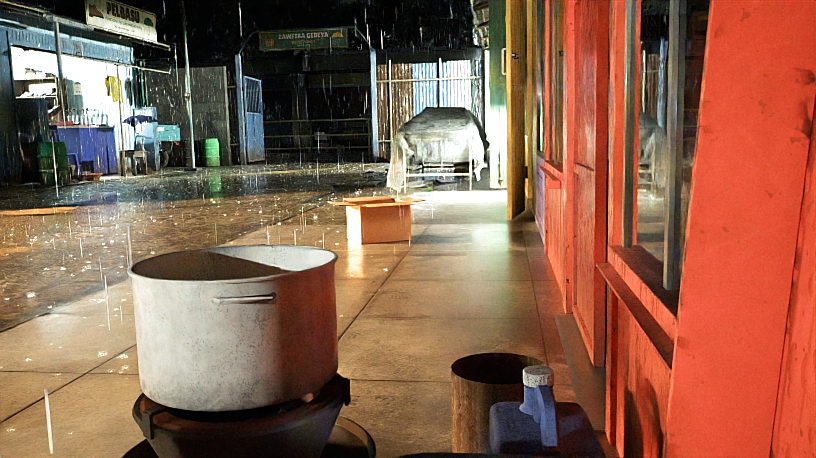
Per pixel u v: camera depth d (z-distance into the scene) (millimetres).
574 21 2165
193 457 812
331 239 4134
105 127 12994
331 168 13518
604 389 1631
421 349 1985
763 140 145
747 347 151
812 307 138
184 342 793
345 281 2935
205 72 15809
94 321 2386
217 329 787
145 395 924
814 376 135
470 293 2659
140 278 808
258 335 798
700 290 150
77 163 10913
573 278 2257
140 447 984
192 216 5738
